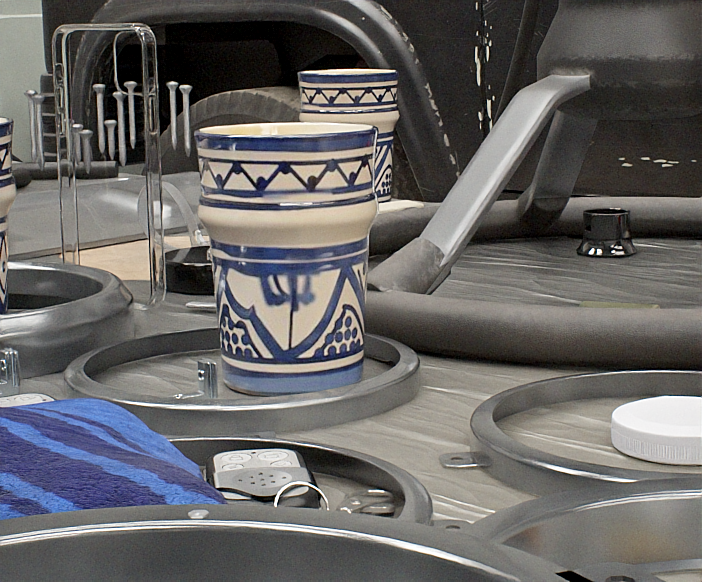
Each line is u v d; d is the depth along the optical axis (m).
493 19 2.833
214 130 0.661
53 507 0.388
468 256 0.971
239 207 0.616
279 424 0.579
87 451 0.432
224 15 3.265
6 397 0.598
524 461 0.503
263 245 0.618
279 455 0.513
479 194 0.759
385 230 0.967
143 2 3.447
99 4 3.575
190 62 4.013
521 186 2.861
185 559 0.306
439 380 0.656
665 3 0.792
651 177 2.669
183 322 0.788
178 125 3.455
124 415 0.510
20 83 4.569
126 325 0.732
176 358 0.709
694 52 0.789
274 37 4.167
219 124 3.356
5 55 4.532
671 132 2.623
